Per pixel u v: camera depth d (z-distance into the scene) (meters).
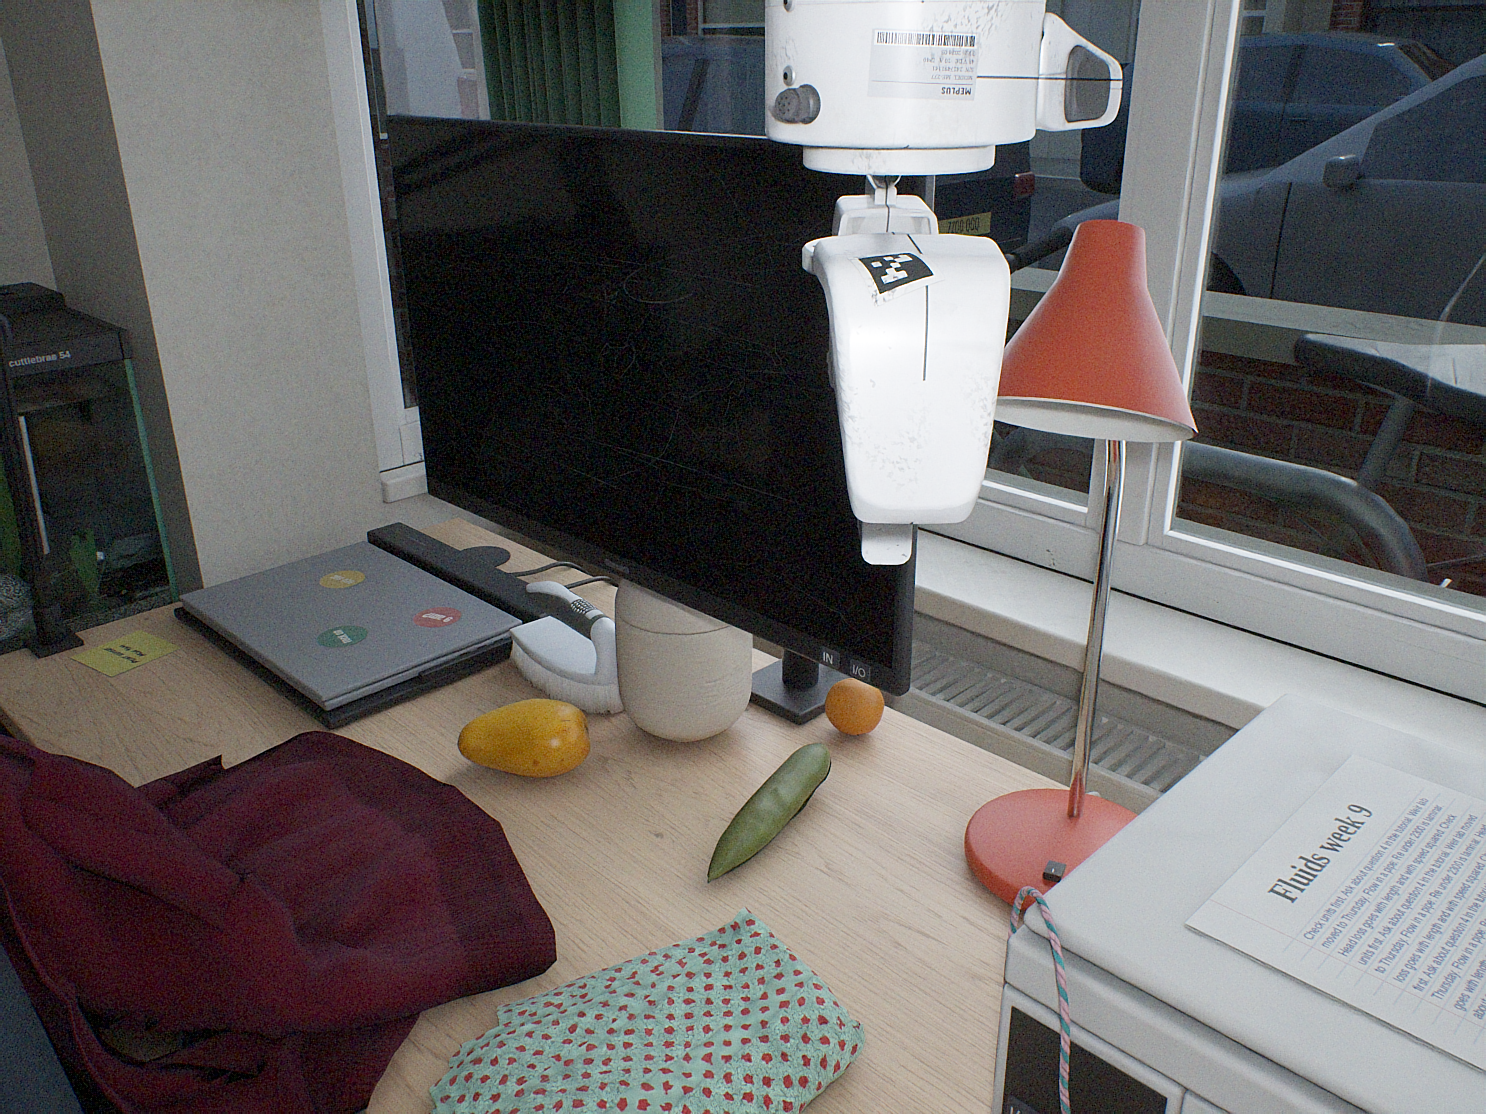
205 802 0.980
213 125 1.313
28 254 1.487
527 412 0.959
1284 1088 0.516
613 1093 0.676
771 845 0.949
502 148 0.887
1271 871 0.623
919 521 0.357
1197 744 1.187
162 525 1.373
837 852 0.940
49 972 0.690
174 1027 0.759
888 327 0.336
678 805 0.999
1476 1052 0.511
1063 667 1.275
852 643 0.773
